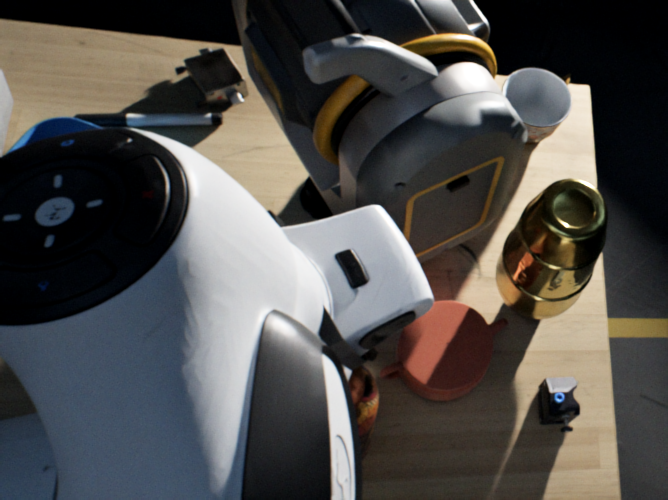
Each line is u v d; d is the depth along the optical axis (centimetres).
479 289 83.0
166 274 21.5
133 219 21.5
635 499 162.6
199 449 22.0
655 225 195.6
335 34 47.4
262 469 22.9
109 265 20.8
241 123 82.8
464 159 58.2
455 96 56.0
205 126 81.3
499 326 76.8
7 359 20.6
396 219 60.1
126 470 21.2
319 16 47.6
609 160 200.1
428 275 81.9
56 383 20.6
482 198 68.3
